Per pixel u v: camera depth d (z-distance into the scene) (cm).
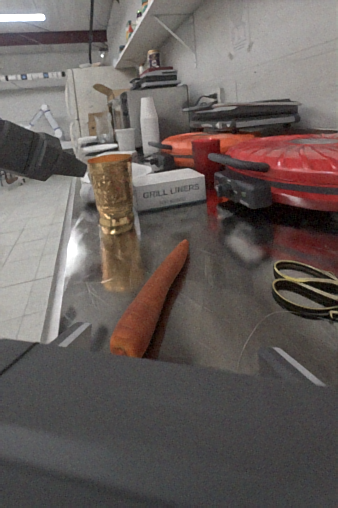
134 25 203.2
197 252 29.9
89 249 33.5
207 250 30.1
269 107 69.8
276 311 20.2
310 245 28.8
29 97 516.8
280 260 25.9
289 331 18.3
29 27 406.7
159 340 18.8
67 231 40.1
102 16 398.8
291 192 34.9
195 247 31.1
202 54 127.9
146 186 44.0
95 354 5.0
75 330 9.3
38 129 526.0
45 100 524.3
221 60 112.1
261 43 87.1
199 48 130.2
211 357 17.1
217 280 24.6
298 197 34.3
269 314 20.0
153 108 110.0
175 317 20.7
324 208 32.9
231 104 64.4
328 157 33.1
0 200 359.1
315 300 20.9
